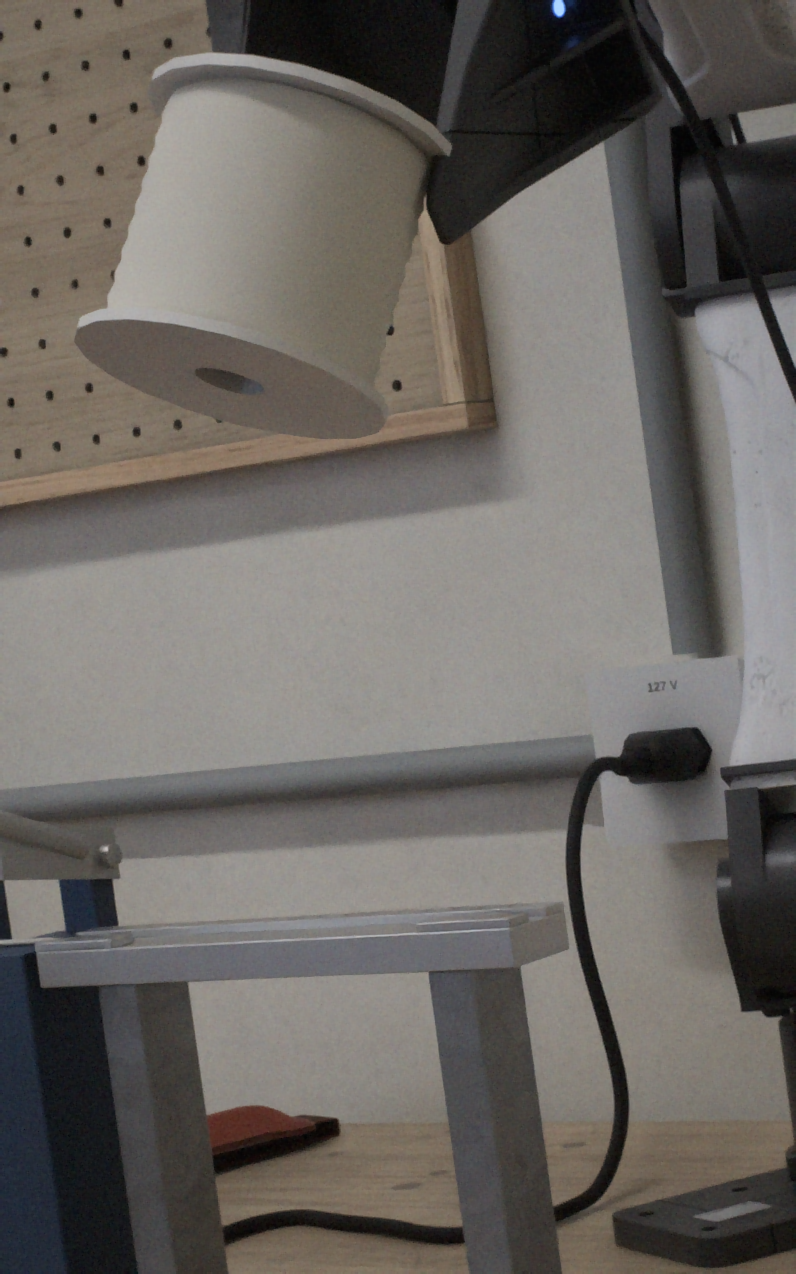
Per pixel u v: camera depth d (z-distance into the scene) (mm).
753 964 1040
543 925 794
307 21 812
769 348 1086
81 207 1402
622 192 1240
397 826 1361
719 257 1104
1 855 869
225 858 1419
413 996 1365
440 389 1300
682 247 1112
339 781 1352
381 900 1370
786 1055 1070
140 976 853
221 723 1412
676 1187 1137
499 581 1316
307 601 1376
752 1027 1268
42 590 1466
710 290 1095
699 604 1246
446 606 1333
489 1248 797
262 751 1400
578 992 1315
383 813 1364
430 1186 1200
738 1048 1273
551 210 1283
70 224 1407
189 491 1408
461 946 790
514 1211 796
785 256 1103
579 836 1155
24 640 1476
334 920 835
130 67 1377
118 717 1447
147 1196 862
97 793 1435
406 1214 1153
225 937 847
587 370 1281
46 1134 877
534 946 789
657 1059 1296
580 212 1275
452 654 1334
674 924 1284
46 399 1426
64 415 1421
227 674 1407
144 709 1437
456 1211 1146
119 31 1379
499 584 1317
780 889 1030
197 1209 870
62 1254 878
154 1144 859
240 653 1401
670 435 1242
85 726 1459
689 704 1223
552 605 1302
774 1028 1262
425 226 1291
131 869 1452
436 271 1290
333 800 1379
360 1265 1077
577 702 1300
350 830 1376
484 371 1304
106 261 1397
